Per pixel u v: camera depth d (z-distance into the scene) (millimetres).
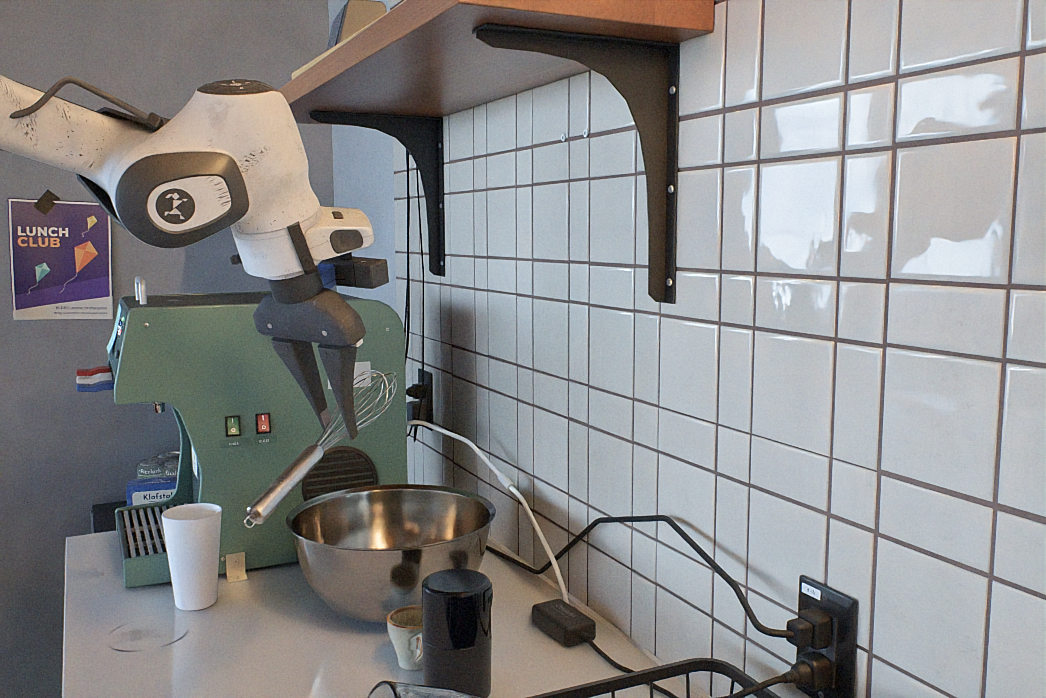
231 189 809
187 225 804
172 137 796
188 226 805
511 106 1399
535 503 1405
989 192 680
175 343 1329
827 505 850
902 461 767
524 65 1140
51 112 830
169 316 1321
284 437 1415
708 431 1003
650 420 1105
